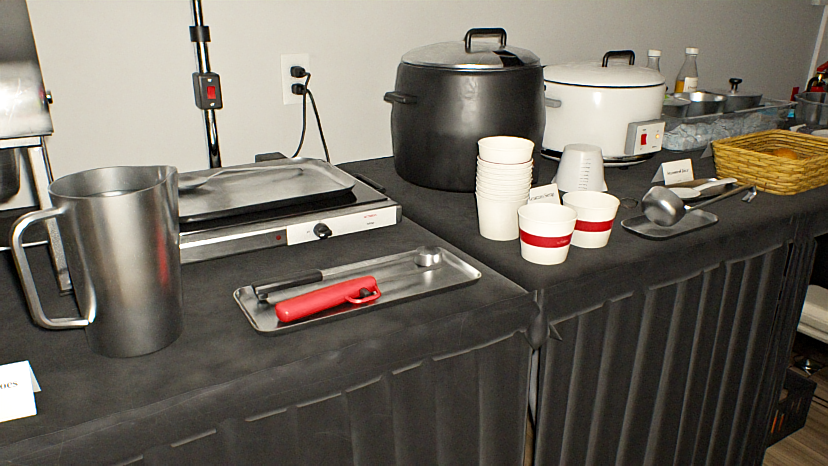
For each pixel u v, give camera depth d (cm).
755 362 131.6
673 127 171.4
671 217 108.5
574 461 108.3
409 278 92.3
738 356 126.7
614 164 144.4
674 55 207.0
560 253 97.5
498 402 93.5
